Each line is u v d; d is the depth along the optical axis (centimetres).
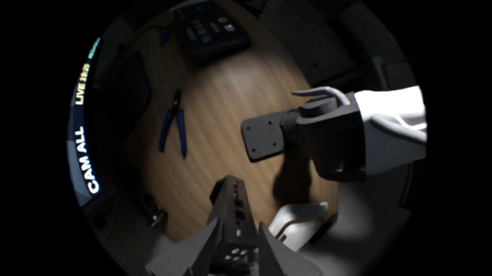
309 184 23.0
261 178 20.7
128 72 11.7
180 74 16.0
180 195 18.7
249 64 17.7
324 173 8.6
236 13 15.0
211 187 19.5
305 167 22.1
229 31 13.5
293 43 89.0
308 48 92.2
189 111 17.3
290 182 21.9
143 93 13.8
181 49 15.0
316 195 24.1
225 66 17.2
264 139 18.7
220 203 13.5
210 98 17.6
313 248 28.4
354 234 19.1
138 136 15.8
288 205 20.2
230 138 18.9
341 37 98.4
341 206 39.4
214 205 17.7
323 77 99.3
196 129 17.9
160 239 16.7
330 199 25.8
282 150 20.6
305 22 85.9
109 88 10.2
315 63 95.8
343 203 39.9
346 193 43.7
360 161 5.8
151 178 17.3
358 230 19.0
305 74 95.5
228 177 18.0
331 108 6.8
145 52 12.8
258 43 17.3
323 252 22.8
